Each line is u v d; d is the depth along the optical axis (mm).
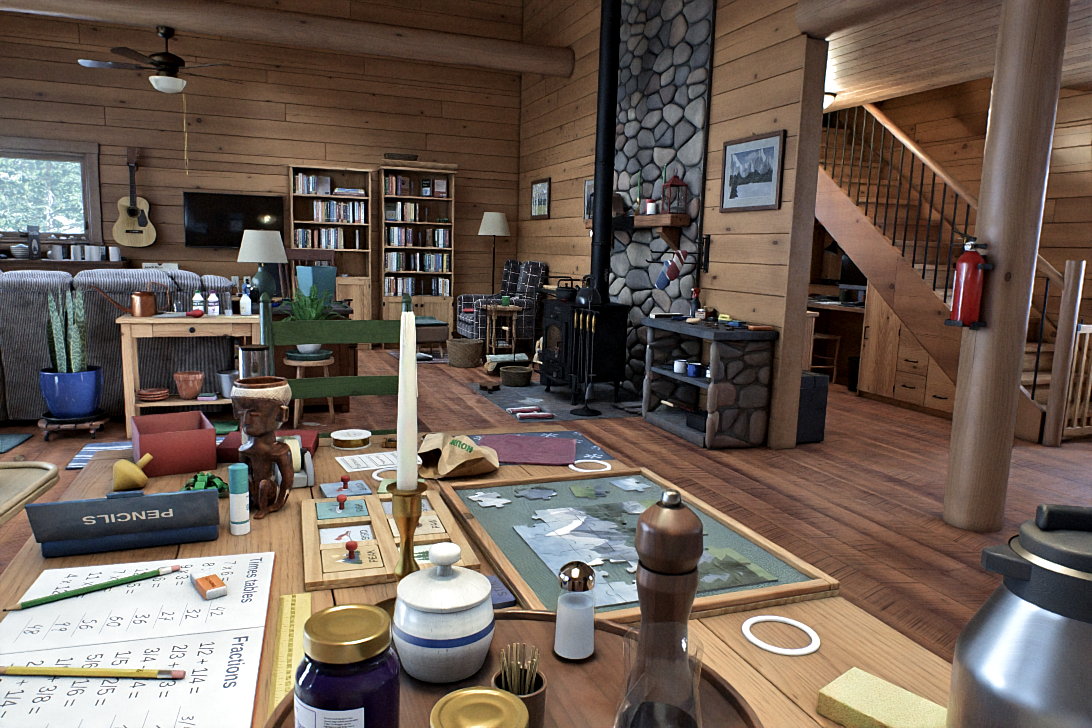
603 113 5694
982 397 3237
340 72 8119
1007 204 3114
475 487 1247
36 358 4493
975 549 3098
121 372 4669
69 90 7284
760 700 693
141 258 7718
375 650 510
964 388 3299
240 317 4494
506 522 1098
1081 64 4811
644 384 5241
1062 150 5716
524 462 1427
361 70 8187
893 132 6016
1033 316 5914
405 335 769
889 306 6107
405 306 2136
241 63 7769
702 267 5313
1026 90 3034
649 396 5237
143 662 711
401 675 651
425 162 8253
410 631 628
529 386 6424
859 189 6415
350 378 2095
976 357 3243
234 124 7831
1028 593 461
